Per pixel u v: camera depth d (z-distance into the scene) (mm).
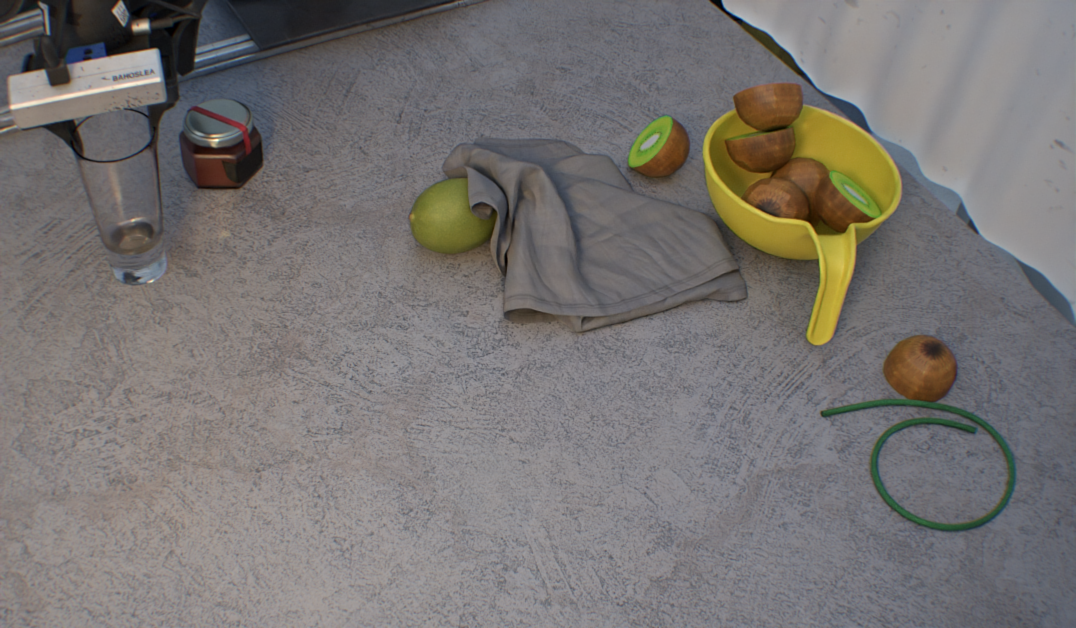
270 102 1012
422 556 732
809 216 912
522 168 891
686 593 733
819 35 1087
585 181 949
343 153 976
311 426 789
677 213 943
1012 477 813
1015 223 962
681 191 987
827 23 1070
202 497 742
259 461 766
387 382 821
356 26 1065
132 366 805
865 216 883
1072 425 858
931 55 981
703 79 1098
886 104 1044
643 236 924
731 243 951
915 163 2304
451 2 1104
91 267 863
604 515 767
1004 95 933
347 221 922
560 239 886
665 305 887
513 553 741
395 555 730
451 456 785
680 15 1169
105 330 824
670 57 1116
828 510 786
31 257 863
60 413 771
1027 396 874
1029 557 773
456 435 797
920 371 845
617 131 1031
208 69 1027
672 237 925
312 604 700
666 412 829
